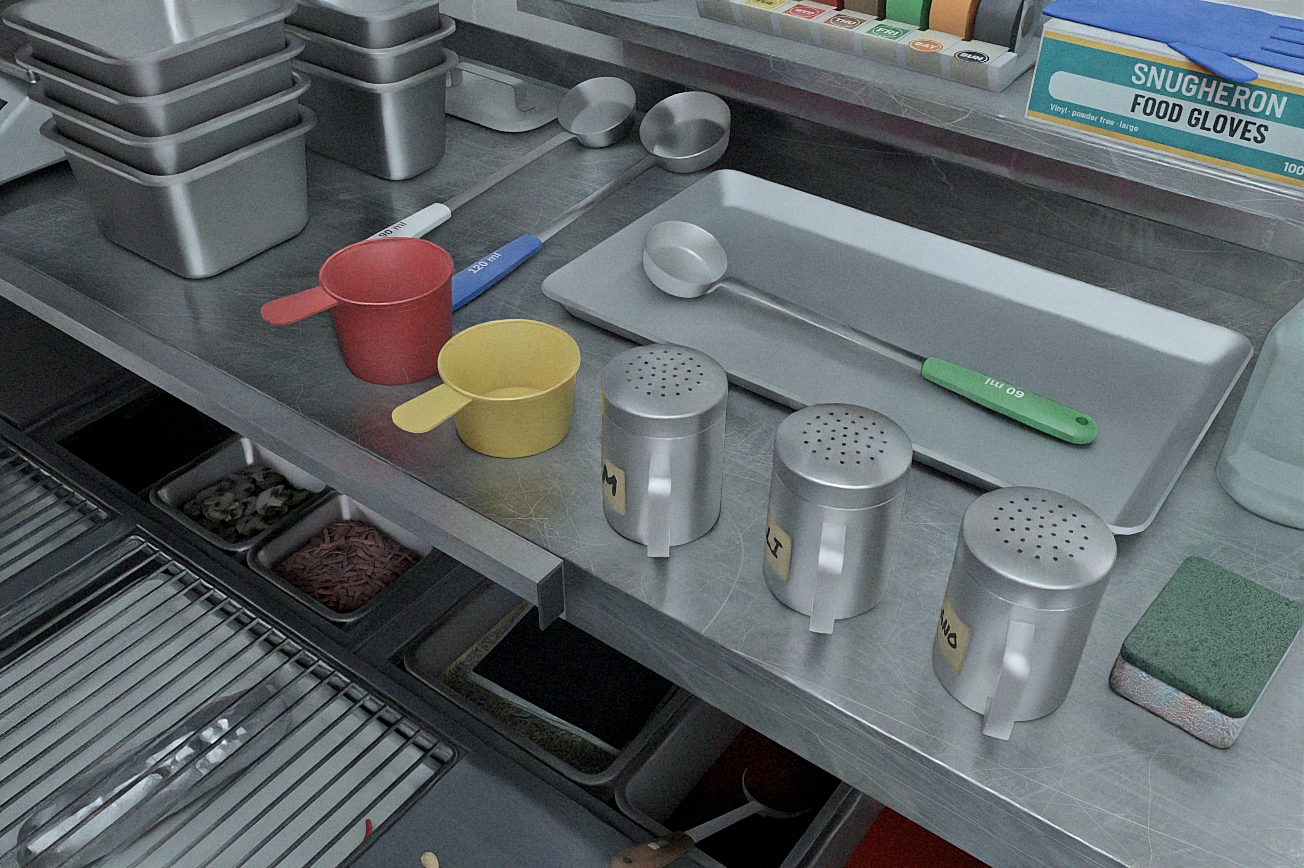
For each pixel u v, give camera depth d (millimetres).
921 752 593
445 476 757
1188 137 761
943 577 689
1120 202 974
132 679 1303
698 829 1056
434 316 813
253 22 861
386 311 789
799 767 1229
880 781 624
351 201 1050
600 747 1169
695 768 1196
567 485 751
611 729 1181
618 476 685
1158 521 728
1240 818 564
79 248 982
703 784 1212
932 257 959
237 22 943
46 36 838
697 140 1114
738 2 940
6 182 1044
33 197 1052
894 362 858
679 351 689
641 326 893
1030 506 584
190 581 1286
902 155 1053
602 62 1206
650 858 948
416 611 1246
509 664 1247
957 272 949
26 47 901
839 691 623
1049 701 601
